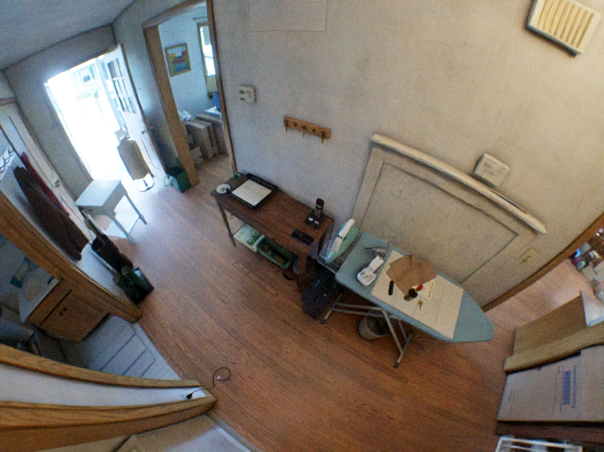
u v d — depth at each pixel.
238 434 1.056
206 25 2.509
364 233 1.196
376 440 1.005
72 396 0.279
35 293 0.903
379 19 0.531
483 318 0.816
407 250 1.178
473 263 0.909
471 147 0.638
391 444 0.964
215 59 1.080
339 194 1.274
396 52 0.591
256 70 1.007
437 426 0.991
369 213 1.195
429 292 0.942
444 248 0.992
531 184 0.521
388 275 1.012
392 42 0.571
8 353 0.165
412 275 0.998
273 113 1.158
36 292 0.916
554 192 0.451
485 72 0.433
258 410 1.194
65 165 1.859
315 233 1.328
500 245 0.745
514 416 0.710
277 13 0.705
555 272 1.768
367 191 1.091
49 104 1.291
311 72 0.854
